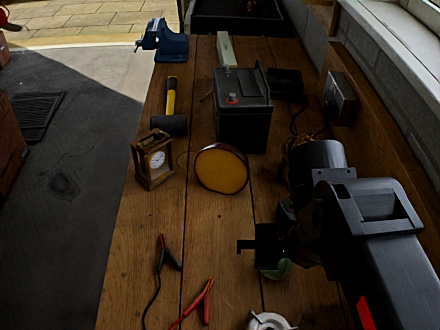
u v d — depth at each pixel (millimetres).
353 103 801
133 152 769
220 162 759
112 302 603
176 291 627
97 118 2488
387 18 776
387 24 742
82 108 2579
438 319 168
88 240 1728
